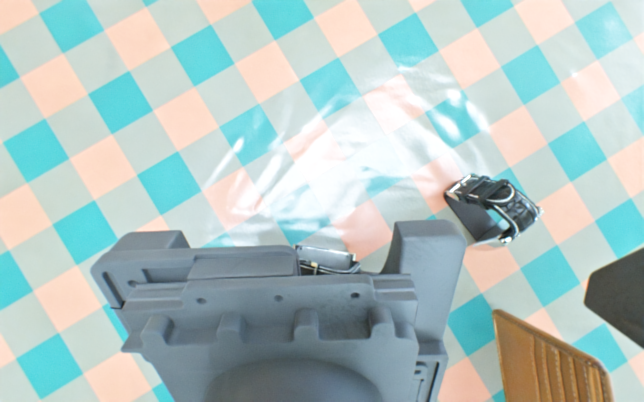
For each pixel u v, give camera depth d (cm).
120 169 22.2
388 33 23.1
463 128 23.1
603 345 23.1
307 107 22.8
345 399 7.9
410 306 8.2
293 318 8.4
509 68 23.4
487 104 23.2
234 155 22.5
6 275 21.7
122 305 9.8
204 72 22.6
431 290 10.5
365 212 22.7
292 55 22.8
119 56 22.4
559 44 23.6
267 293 7.9
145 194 22.2
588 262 23.2
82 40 22.3
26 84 22.1
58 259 21.9
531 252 23.1
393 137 22.9
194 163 22.4
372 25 23.1
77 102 22.2
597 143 23.5
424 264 9.8
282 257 8.8
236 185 22.4
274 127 22.6
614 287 8.9
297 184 22.6
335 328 8.4
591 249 23.3
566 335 23.0
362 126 22.9
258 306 8.1
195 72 22.5
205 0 22.7
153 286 8.9
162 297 8.5
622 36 23.8
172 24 22.6
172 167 22.3
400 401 9.8
